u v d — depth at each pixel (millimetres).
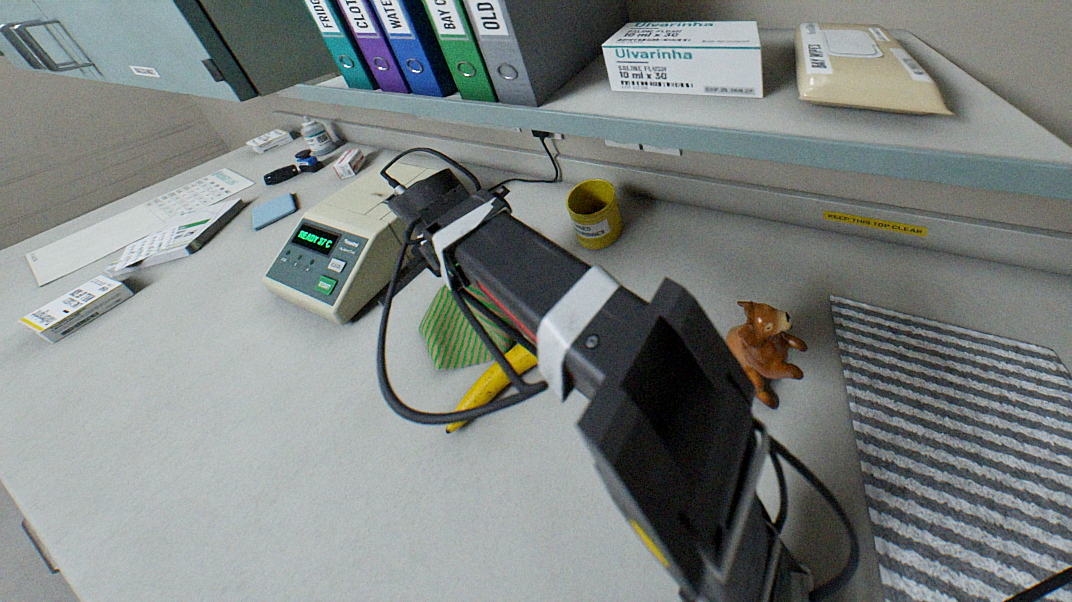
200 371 494
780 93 325
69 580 330
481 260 269
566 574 310
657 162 720
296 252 595
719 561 161
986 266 541
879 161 227
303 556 331
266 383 473
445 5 325
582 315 212
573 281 238
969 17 445
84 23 529
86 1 492
